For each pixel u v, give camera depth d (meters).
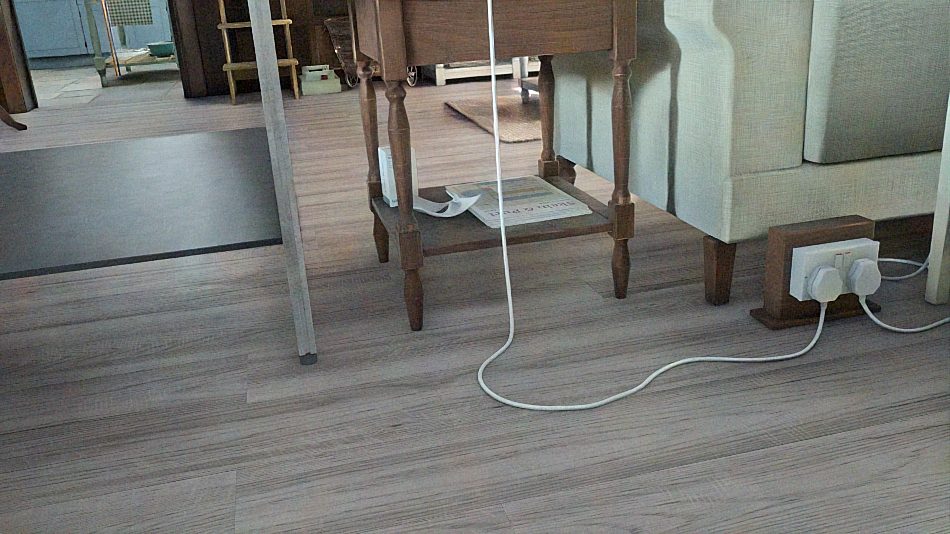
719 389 1.241
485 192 1.749
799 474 1.025
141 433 1.219
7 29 4.804
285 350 1.469
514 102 4.082
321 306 1.660
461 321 1.545
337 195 2.533
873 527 0.922
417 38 1.348
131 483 1.095
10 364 1.482
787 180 1.453
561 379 1.301
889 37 1.403
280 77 5.268
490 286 1.711
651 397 1.230
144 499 1.058
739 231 1.461
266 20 1.214
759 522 0.942
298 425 1.214
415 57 1.357
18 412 1.305
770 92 1.400
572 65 2.051
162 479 1.099
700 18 1.343
